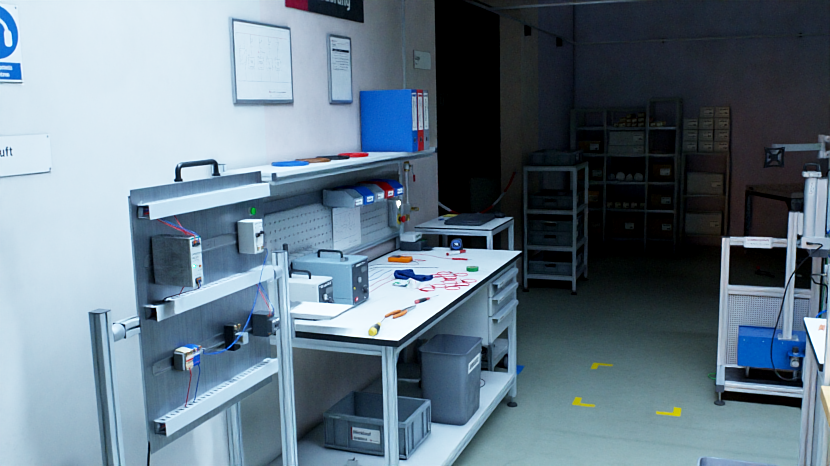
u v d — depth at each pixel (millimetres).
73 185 2324
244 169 3067
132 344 2585
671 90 9378
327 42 3767
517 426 4243
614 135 9124
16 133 2125
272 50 3298
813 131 8887
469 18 10131
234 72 3050
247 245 2450
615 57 9554
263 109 3274
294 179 3046
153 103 2641
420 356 3773
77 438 2369
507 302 4313
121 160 2509
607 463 3772
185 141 2807
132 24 2531
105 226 2453
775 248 9217
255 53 3180
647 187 9063
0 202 2085
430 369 3762
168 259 2073
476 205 8085
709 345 5580
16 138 2122
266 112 3297
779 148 4503
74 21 2302
